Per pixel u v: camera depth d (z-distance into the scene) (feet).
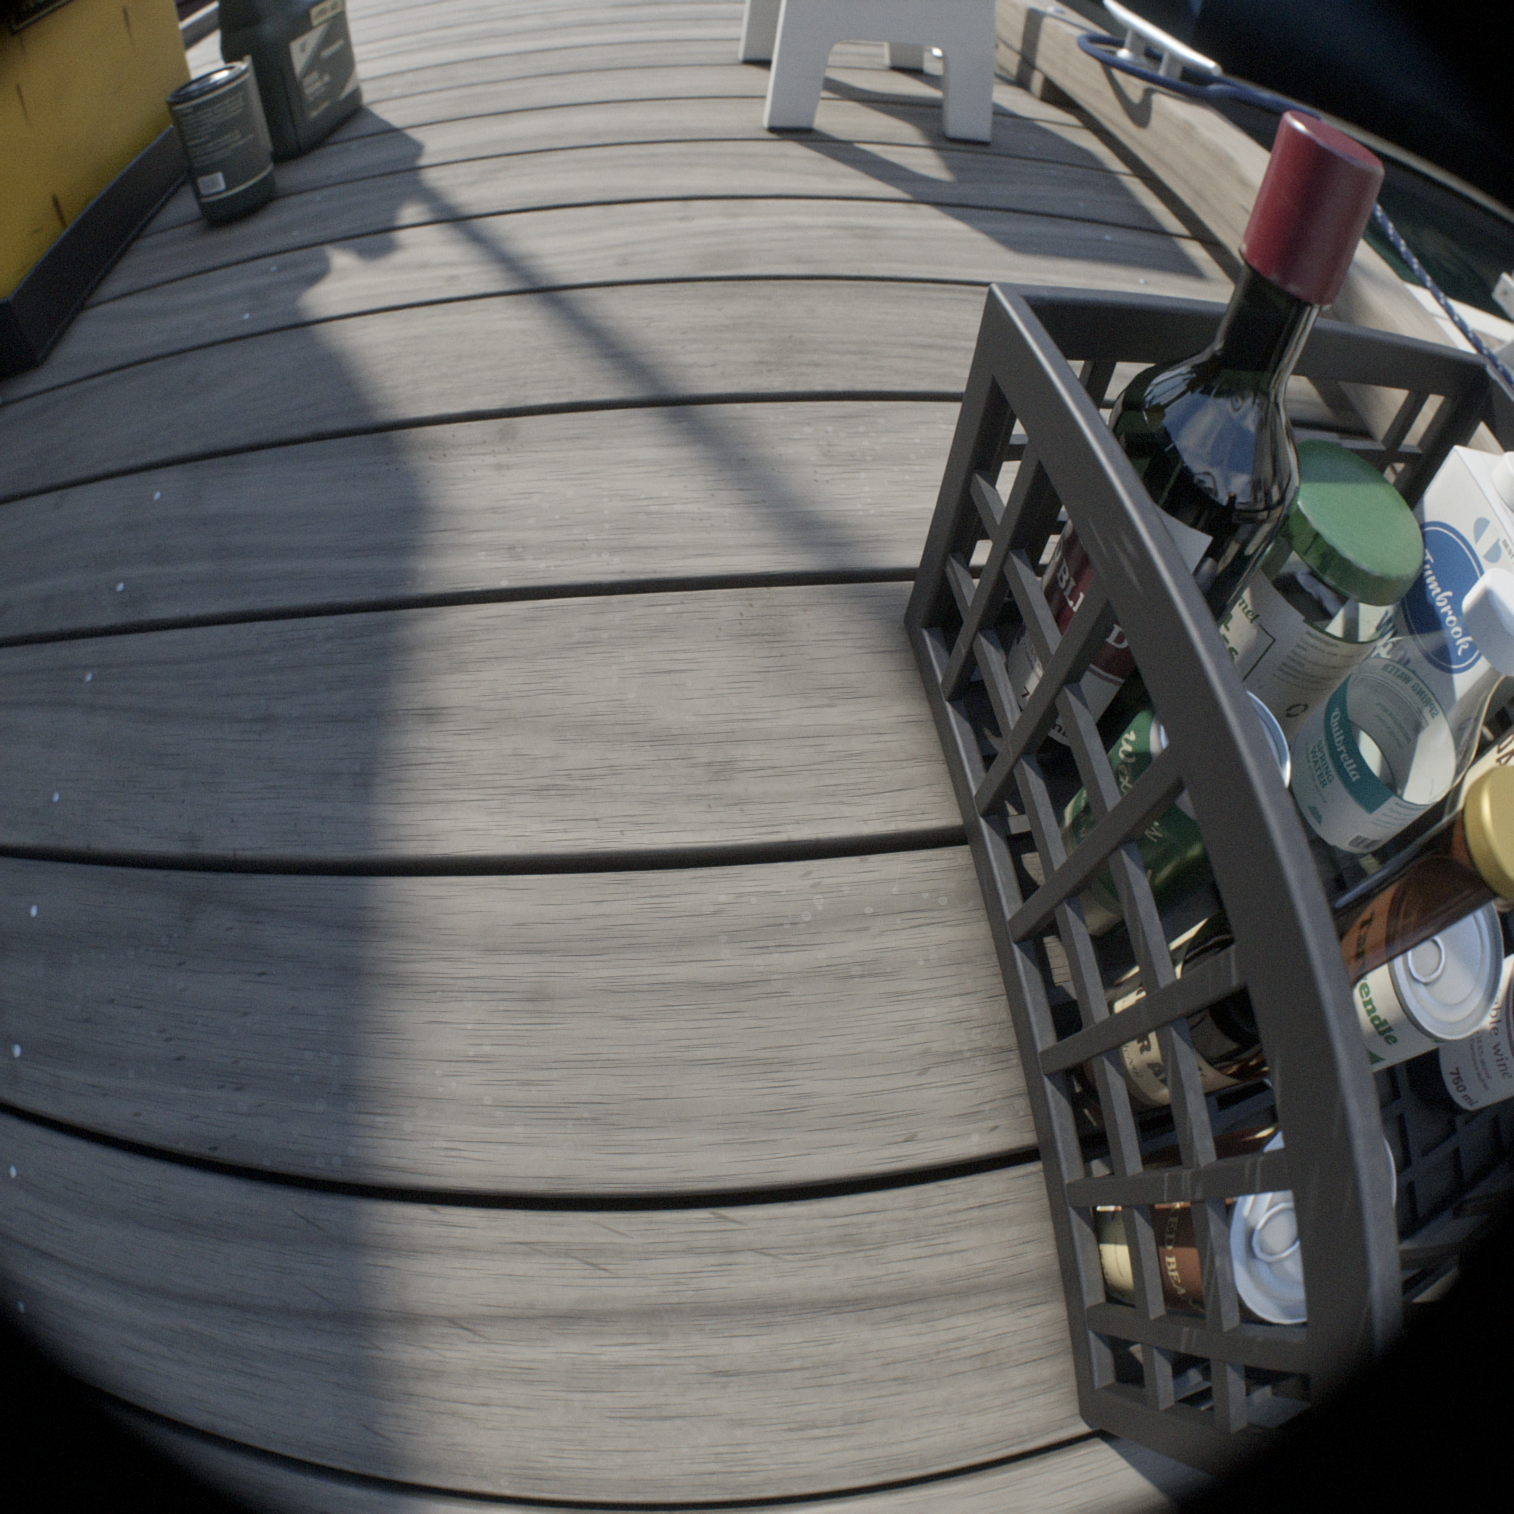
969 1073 1.044
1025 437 1.101
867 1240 0.921
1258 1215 0.590
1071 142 2.750
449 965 1.127
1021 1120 1.002
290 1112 0.991
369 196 2.407
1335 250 0.557
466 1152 0.982
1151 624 0.686
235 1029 1.051
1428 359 0.958
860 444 1.683
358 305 2.012
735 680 1.381
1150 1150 0.933
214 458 1.708
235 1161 0.942
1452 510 0.902
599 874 1.210
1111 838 0.795
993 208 2.334
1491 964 0.696
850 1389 0.798
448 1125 1.002
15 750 1.285
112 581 1.512
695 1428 0.768
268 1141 0.963
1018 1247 0.900
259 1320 0.803
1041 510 1.210
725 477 1.628
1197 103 2.180
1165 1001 0.687
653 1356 0.831
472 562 1.516
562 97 2.859
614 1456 0.739
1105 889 0.984
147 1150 1.600
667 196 2.294
